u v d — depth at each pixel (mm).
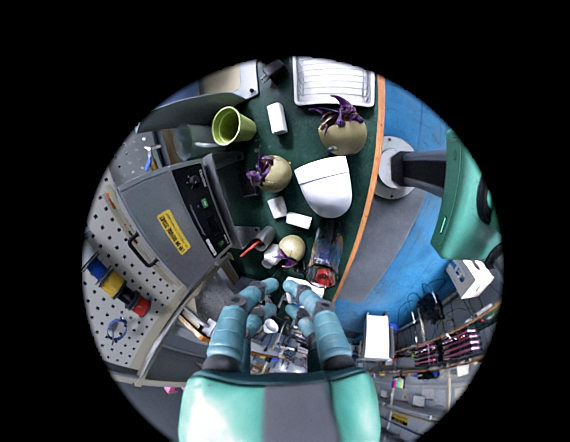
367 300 1706
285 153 219
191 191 173
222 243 301
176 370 400
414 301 1316
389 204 727
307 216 331
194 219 204
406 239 848
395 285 1278
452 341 483
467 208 63
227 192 349
